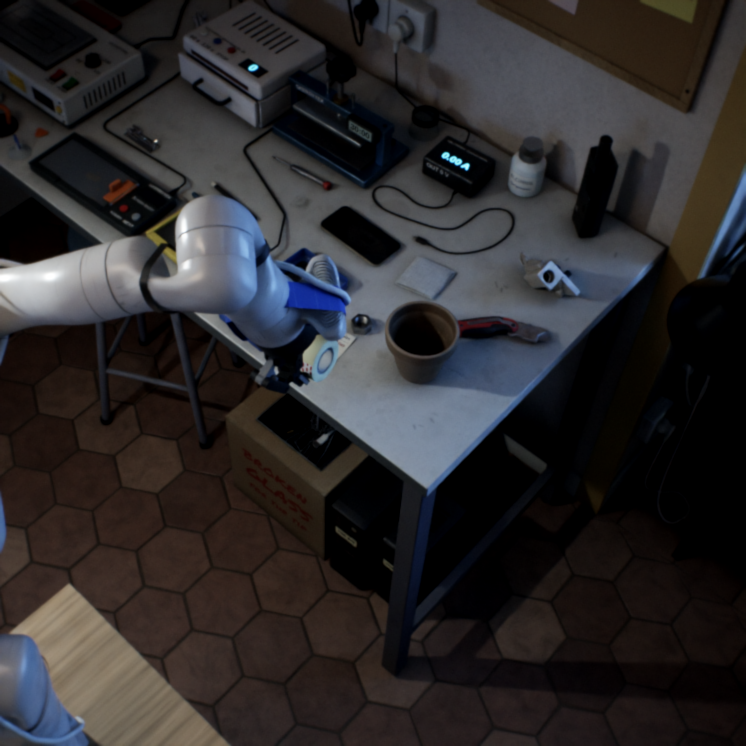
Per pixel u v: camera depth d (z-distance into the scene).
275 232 1.859
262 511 2.532
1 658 1.169
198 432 2.590
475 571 2.459
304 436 2.299
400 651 2.184
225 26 2.032
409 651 2.339
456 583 2.269
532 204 1.921
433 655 2.335
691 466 2.646
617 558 2.489
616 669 2.329
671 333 1.762
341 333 1.080
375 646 2.343
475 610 2.401
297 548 2.478
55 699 1.298
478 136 2.046
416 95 2.094
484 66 1.921
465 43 1.918
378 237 1.848
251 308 1.007
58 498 2.534
